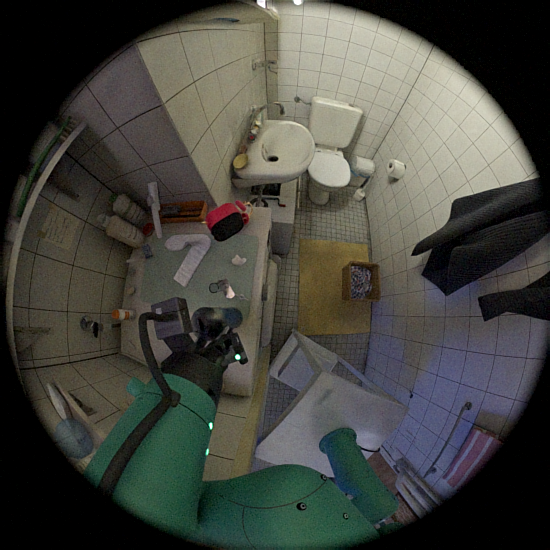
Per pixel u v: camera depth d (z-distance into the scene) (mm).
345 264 1326
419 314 702
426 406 434
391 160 796
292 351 1068
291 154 686
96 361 283
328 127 883
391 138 830
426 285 674
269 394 1137
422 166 603
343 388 355
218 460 158
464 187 348
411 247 818
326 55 341
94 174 227
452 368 381
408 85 340
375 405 340
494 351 192
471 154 234
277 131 646
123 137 165
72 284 233
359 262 1154
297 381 935
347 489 124
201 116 253
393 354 861
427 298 656
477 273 294
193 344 169
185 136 236
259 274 450
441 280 556
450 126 270
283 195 861
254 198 857
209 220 375
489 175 184
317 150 1085
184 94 159
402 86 375
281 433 328
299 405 347
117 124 124
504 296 162
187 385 105
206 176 386
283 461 302
